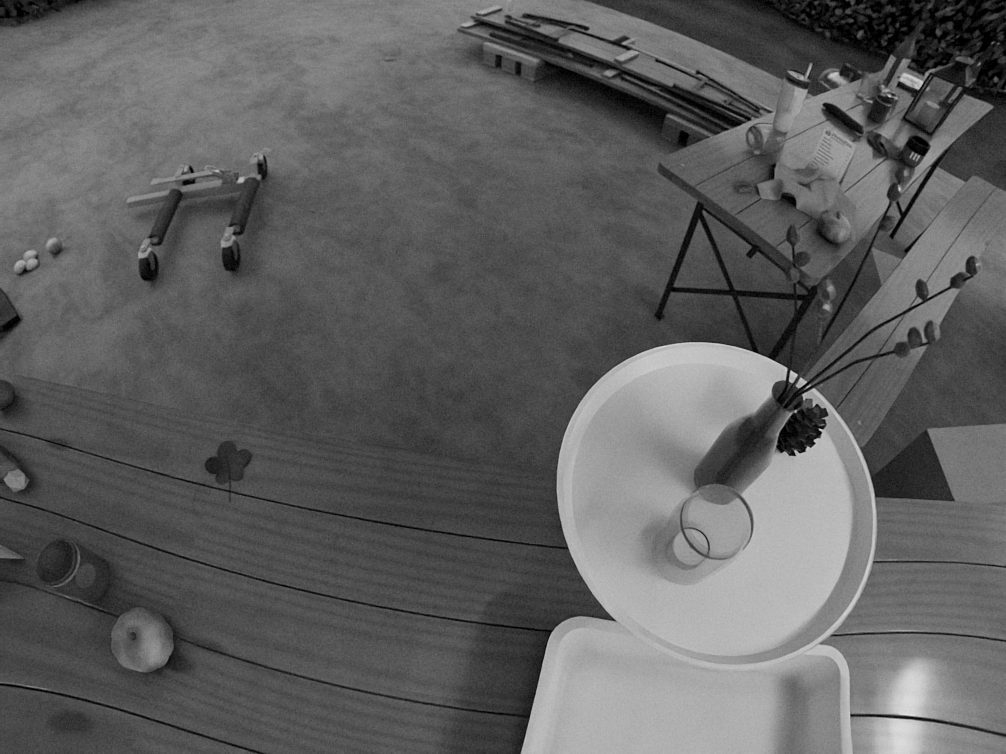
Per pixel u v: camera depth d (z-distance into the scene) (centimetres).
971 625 68.2
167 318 194.6
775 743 59.2
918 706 61.6
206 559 71.9
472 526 78.1
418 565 74.3
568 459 57.0
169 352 185.4
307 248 218.0
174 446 82.0
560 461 56.1
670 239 231.1
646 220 237.4
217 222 227.0
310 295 203.4
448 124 275.6
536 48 298.5
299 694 62.4
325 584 71.7
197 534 74.0
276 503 78.1
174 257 213.9
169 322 193.5
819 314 28.1
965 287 234.2
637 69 281.4
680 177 129.6
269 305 199.9
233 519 76.0
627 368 63.5
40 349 182.9
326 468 81.9
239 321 195.0
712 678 65.2
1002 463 114.0
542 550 76.4
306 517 77.2
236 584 70.3
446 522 78.2
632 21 394.8
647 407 62.3
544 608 71.6
